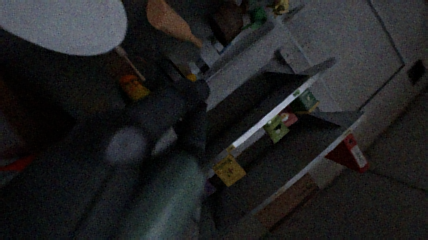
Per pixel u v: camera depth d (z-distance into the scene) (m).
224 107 0.702
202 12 0.294
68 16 0.110
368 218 0.512
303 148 0.530
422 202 0.424
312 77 0.418
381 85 0.752
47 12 0.097
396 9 0.700
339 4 0.696
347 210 0.594
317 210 0.696
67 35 0.122
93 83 0.246
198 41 0.357
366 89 0.748
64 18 0.109
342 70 0.730
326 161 0.759
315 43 0.709
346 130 0.440
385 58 0.738
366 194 0.587
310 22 0.698
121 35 0.167
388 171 0.589
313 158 0.449
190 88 0.061
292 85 0.496
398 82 0.742
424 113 0.651
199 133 0.064
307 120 0.644
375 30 0.719
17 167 0.230
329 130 0.502
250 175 0.637
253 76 0.696
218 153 0.433
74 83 0.214
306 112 0.499
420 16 0.712
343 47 0.719
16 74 0.139
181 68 0.483
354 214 0.560
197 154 0.052
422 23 0.716
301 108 0.513
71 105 0.248
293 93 0.419
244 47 0.653
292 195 0.469
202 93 0.074
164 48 0.316
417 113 0.682
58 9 0.101
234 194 0.595
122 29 0.161
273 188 0.467
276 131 0.530
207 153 0.537
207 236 0.479
